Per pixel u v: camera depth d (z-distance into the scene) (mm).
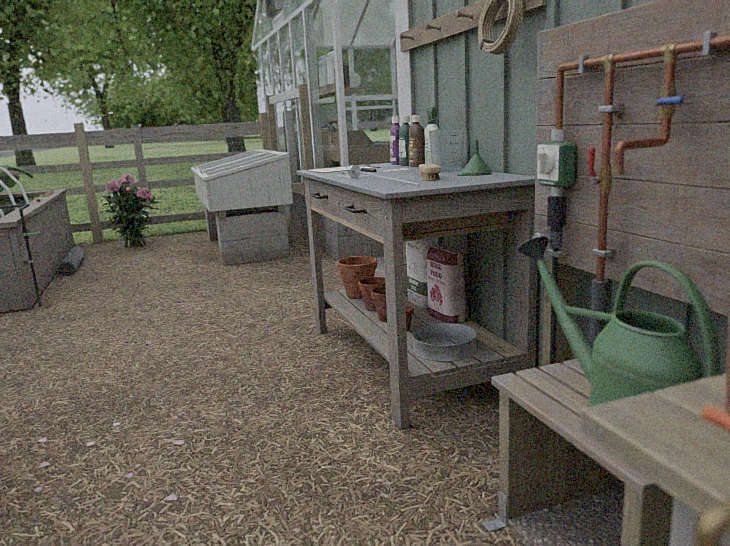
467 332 2378
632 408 897
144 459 2038
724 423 581
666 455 772
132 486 1885
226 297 3944
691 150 1343
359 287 2825
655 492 1101
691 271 1387
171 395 2522
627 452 821
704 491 704
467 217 2132
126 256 5469
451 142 2518
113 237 6291
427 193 1924
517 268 2225
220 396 2485
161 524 1694
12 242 3792
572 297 1949
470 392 2390
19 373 2858
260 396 2463
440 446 2011
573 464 1625
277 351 2945
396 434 2104
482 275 2629
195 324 3430
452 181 2103
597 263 1626
